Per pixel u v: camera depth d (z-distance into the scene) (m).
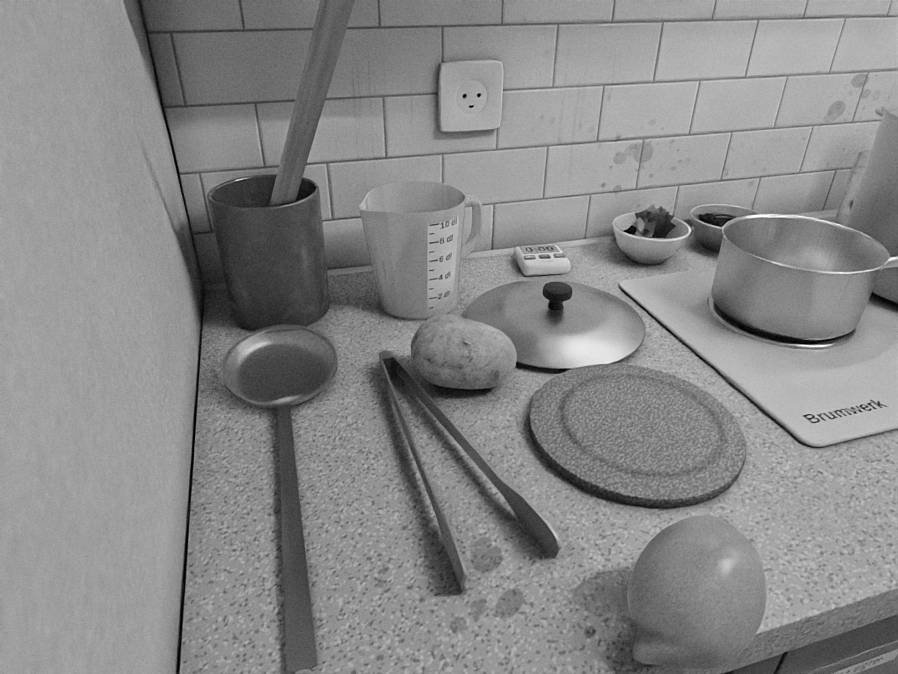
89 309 0.319
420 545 0.458
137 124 0.530
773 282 0.659
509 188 0.867
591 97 0.835
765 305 0.675
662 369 0.656
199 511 0.485
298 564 0.435
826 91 0.942
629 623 0.406
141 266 0.459
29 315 0.242
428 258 0.696
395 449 0.547
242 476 0.517
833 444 0.557
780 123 0.947
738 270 0.689
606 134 0.869
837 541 0.464
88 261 0.330
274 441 0.555
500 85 0.781
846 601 0.421
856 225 0.795
